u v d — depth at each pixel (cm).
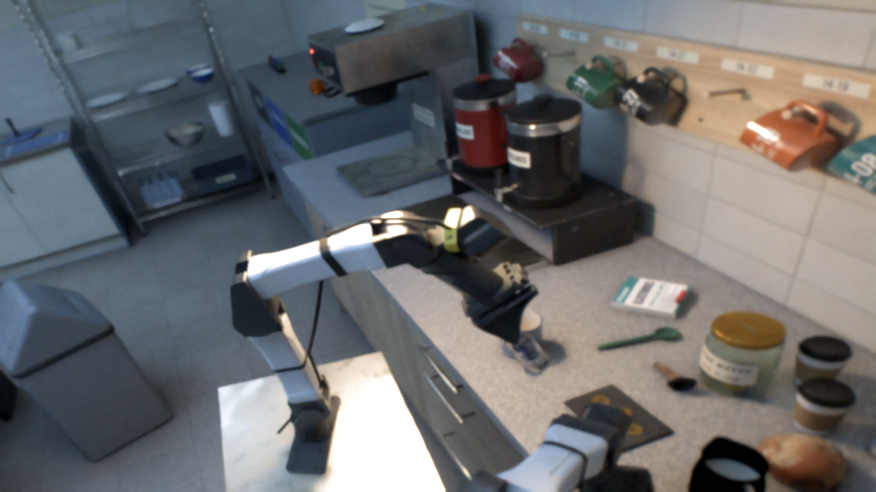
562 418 80.0
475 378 123.9
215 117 386.2
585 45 140.3
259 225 391.2
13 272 404.7
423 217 179.1
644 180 144.9
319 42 181.3
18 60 375.8
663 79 117.2
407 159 214.2
